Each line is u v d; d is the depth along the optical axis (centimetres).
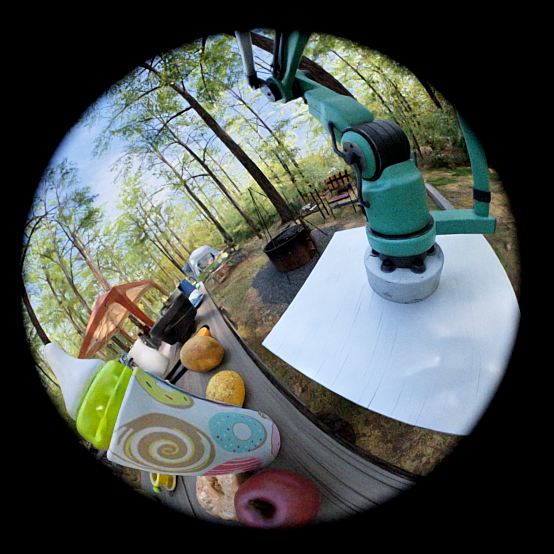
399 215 9.0
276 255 190.1
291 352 20.2
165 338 33.8
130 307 172.0
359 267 24.5
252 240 796.2
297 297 30.4
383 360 10.5
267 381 14.5
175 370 27.4
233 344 24.8
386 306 15.1
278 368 90.6
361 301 18.9
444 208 57.2
